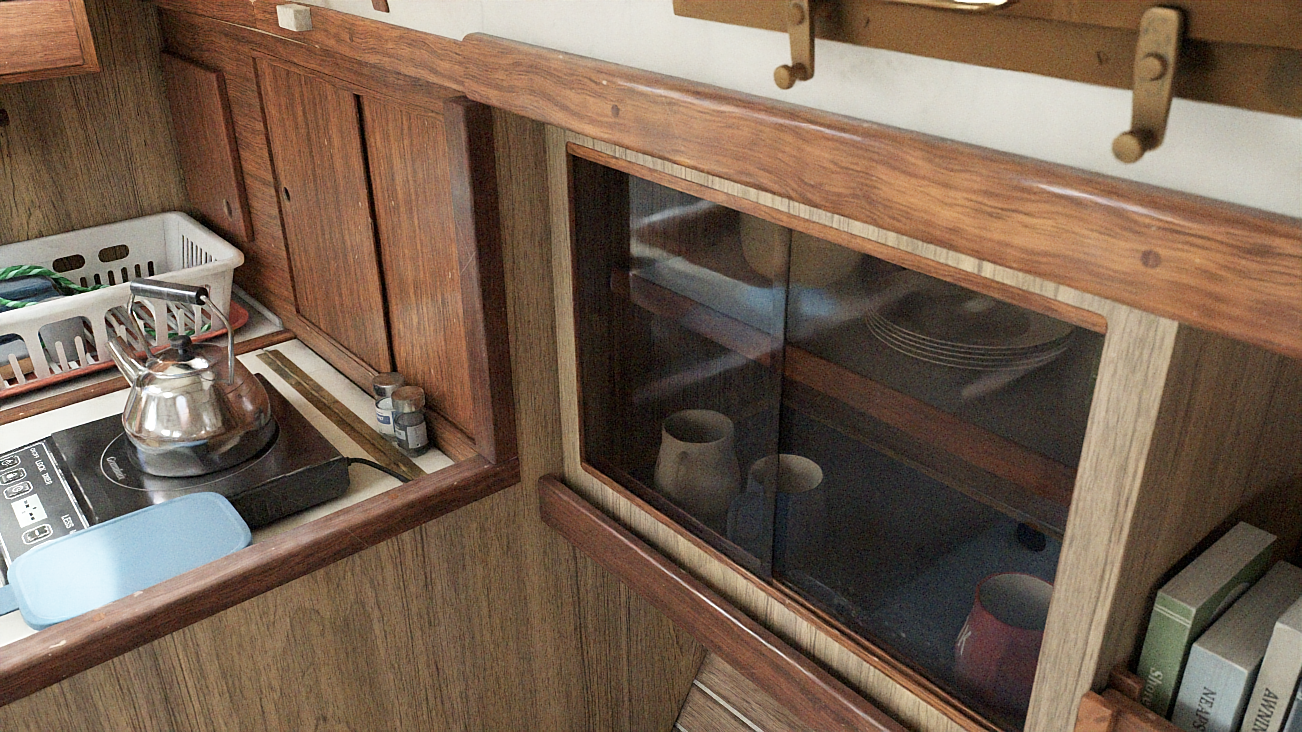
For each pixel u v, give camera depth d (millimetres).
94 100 1706
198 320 1641
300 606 1027
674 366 1263
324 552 1018
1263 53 438
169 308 1759
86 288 1676
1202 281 485
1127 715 697
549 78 837
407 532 1083
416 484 1094
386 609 1100
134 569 1005
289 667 1044
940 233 590
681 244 1200
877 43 590
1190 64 461
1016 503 1180
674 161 752
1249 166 469
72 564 1012
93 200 1756
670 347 1247
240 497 1167
